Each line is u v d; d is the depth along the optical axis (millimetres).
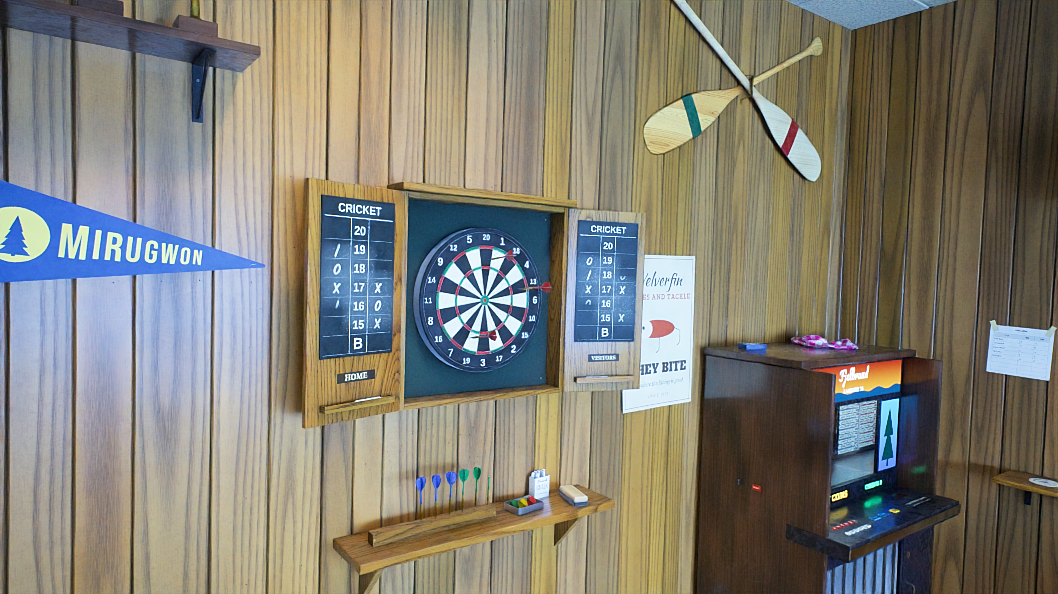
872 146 3233
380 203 1772
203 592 1673
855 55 3301
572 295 2213
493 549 2193
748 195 2907
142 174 1546
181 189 1595
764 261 2997
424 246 1970
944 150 2980
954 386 2947
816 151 3132
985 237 2851
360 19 1837
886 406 2856
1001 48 2807
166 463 1607
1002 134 2802
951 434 2958
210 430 1665
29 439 1449
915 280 3075
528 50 2169
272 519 1763
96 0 1371
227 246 1661
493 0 2081
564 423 2347
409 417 1985
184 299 1611
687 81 2630
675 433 2701
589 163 2351
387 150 1898
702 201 2723
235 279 1676
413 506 2009
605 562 2503
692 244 2701
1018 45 2759
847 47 3305
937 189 3001
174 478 1620
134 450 1568
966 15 2912
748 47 2845
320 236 1639
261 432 1734
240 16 1652
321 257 1640
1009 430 2784
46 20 1339
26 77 1414
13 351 1425
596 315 2245
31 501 1458
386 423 1941
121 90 1514
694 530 2805
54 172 1450
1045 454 2687
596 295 2241
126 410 1552
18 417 1436
